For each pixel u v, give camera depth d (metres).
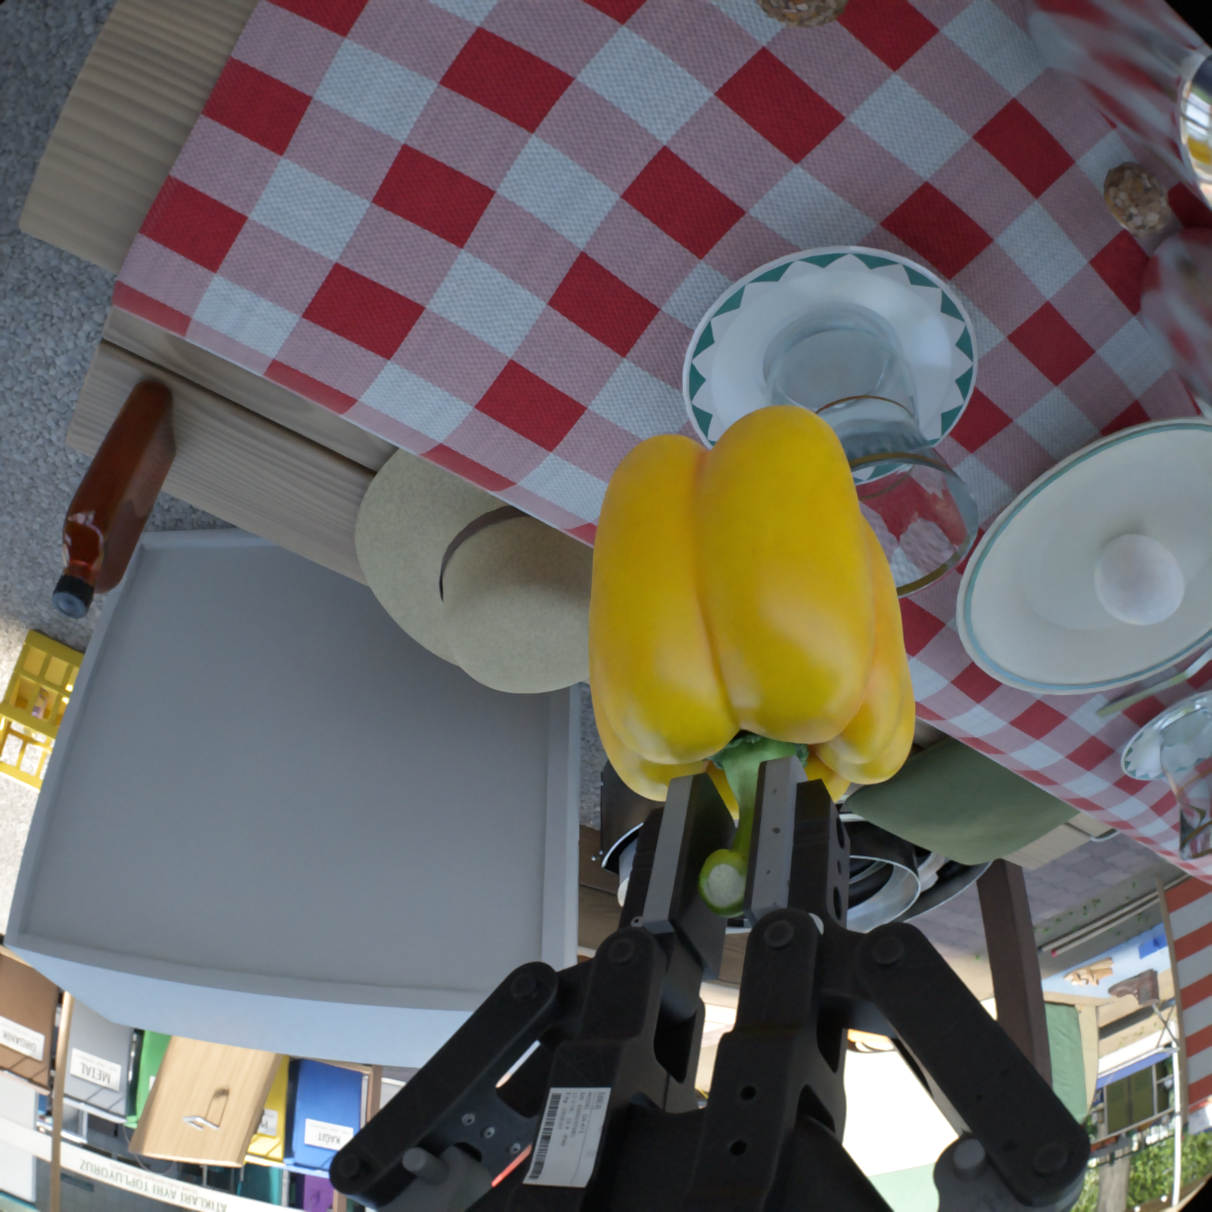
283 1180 8.949
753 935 0.144
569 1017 0.153
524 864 1.099
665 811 0.178
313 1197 9.061
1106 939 3.233
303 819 1.139
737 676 0.171
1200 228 0.260
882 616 0.187
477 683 1.275
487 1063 0.146
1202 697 0.486
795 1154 0.110
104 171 0.267
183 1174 12.329
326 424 0.752
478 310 0.319
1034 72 0.235
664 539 0.187
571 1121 0.124
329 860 1.102
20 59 0.779
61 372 1.200
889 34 0.235
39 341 1.151
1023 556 0.408
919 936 0.129
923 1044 0.114
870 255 0.283
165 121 0.255
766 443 0.189
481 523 0.788
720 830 0.185
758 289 0.297
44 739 2.015
